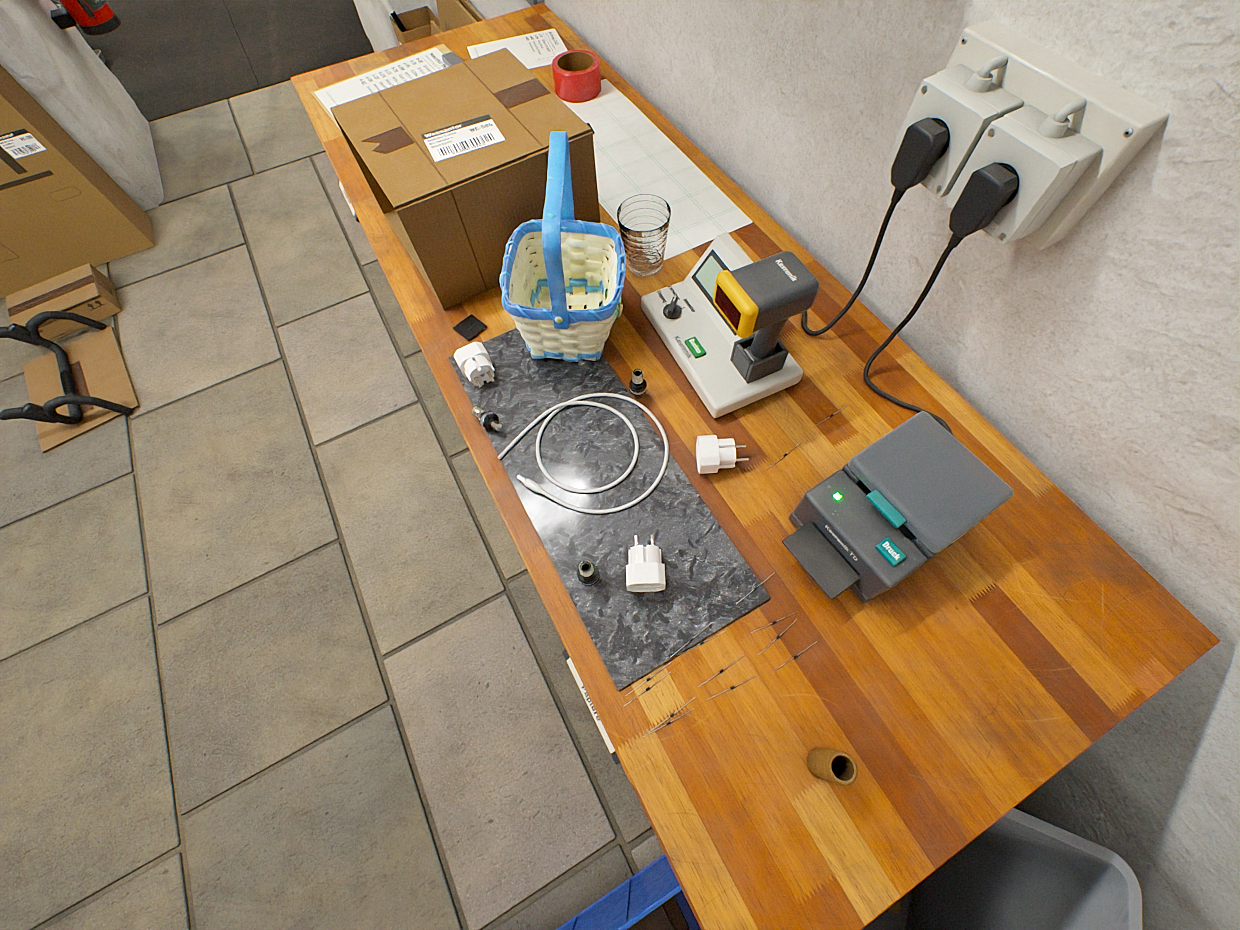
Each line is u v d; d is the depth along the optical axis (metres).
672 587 0.586
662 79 1.024
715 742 0.517
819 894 0.460
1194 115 0.419
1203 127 0.418
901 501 0.605
